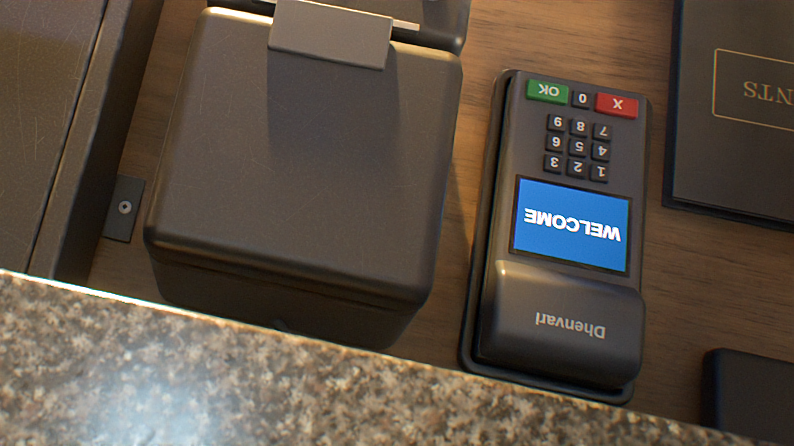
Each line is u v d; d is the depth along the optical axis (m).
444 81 0.566
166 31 0.730
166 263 0.564
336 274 0.527
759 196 0.657
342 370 0.357
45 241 0.569
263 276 0.540
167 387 0.355
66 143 0.593
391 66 0.570
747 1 0.711
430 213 0.538
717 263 0.660
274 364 0.358
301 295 0.558
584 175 0.640
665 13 0.731
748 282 0.655
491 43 0.723
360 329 0.597
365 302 0.541
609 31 0.726
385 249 0.530
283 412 0.352
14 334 0.363
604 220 0.629
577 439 0.347
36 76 0.609
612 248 0.621
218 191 0.543
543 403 0.352
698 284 0.655
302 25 0.576
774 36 0.701
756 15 0.707
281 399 0.353
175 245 0.535
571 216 0.630
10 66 0.611
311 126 0.557
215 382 0.356
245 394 0.354
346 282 0.527
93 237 0.649
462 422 0.350
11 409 0.353
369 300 0.536
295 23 0.577
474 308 0.634
